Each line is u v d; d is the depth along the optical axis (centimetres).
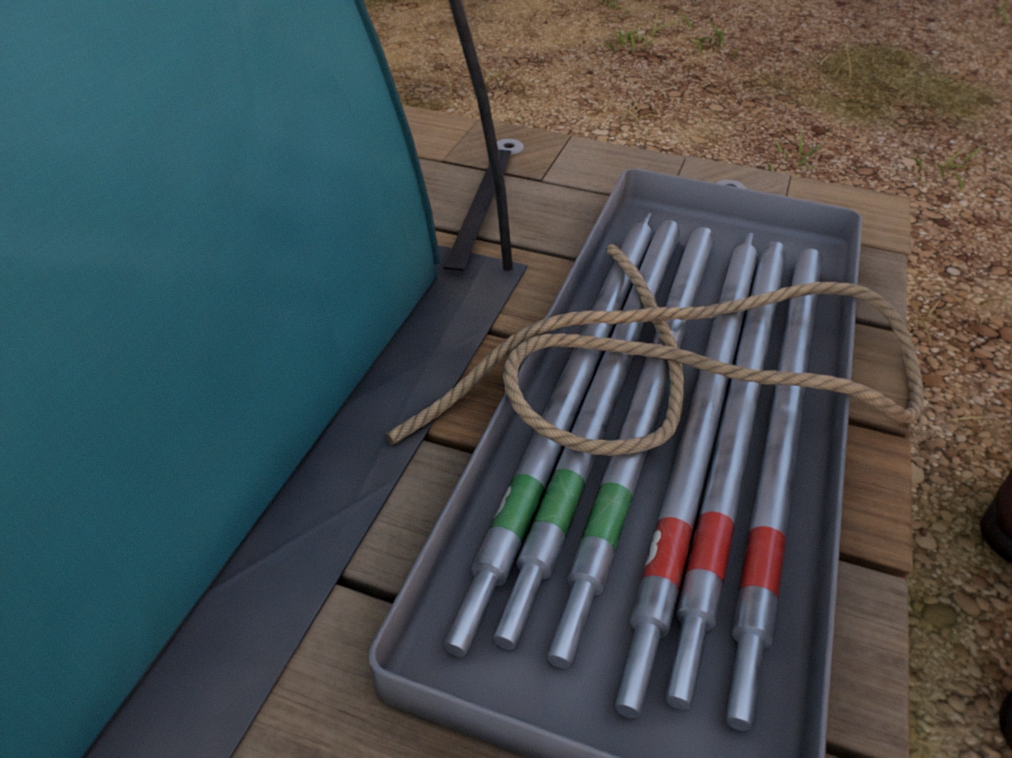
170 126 39.0
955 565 61.7
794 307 60.9
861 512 49.4
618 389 54.3
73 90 34.6
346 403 55.1
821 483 50.4
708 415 52.0
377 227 55.2
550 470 49.2
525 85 126.0
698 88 126.4
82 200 35.3
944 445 70.9
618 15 150.2
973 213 100.2
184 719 38.9
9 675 33.5
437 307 63.2
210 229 41.6
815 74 131.5
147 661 40.3
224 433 43.8
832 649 42.6
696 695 40.3
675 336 58.0
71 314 35.1
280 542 46.6
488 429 48.9
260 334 45.7
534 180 79.2
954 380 77.3
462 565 45.6
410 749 38.4
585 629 42.8
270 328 46.4
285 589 44.3
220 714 39.2
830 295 65.3
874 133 116.0
